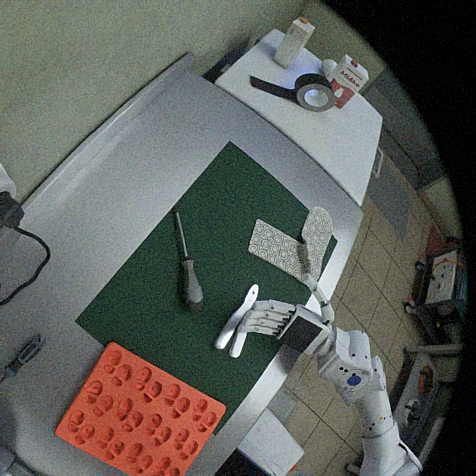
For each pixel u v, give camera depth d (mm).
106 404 563
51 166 558
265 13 798
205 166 634
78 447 541
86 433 556
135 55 472
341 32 1128
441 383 1182
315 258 604
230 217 618
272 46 758
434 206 1508
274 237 610
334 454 1375
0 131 368
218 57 828
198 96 662
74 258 607
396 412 1214
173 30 486
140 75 551
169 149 639
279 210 621
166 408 550
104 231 614
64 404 571
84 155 592
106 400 564
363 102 738
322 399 1425
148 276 602
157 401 552
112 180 628
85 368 580
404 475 343
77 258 607
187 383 575
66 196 624
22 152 448
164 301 596
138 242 611
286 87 728
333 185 634
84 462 556
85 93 458
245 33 830
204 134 646
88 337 588
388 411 424
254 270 603
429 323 1333
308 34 559
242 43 902
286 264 602
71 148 570
